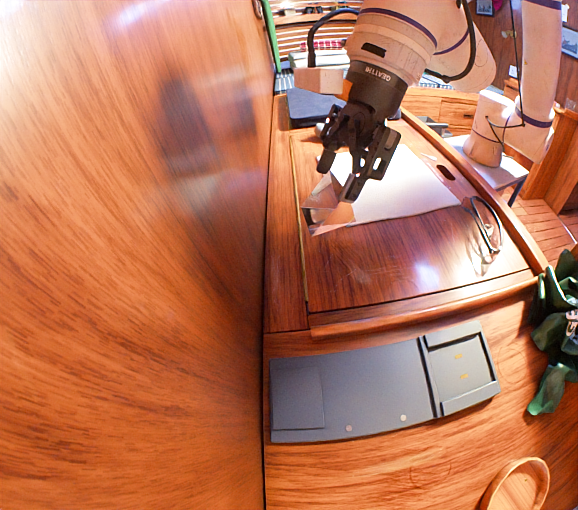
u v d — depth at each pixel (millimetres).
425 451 187
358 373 265
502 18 687
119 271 93
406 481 168
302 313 344
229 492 127
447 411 199
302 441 222
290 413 243
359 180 249
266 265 413
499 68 1042
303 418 237
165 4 110
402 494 157
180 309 142
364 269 374
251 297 317
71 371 54
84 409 53
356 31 172
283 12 1488
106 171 86
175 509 68
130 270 101
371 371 263
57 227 59
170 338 125
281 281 386
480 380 215
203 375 152
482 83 214
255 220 406
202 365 155
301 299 359
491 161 670
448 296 313
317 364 282
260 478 198
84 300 69
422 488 155
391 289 342
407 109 1222
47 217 54
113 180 91
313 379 267
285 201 520
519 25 582
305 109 795
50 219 55
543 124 371
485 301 271
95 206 80
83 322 66
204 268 188
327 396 253
